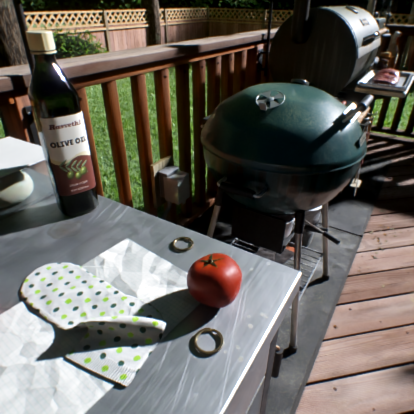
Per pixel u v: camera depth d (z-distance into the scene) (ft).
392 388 3.995
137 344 1.156
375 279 5.553
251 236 4.403
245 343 1.180
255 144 3.263
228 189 3.335
